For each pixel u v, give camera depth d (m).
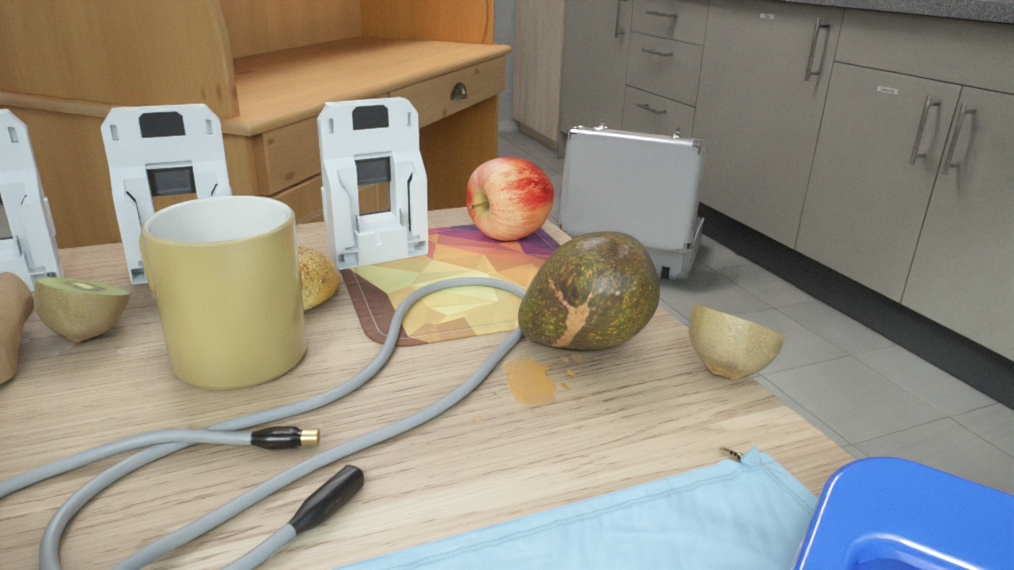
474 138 1.959
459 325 0.501
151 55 0.999
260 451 0.373
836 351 1.976
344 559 0.309
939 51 1.715
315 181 1.143
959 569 0.254
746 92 2.353
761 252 2.485
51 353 0.455
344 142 0.557
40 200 0.514
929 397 1.780
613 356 0.471
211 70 0.973
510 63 4.120
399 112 0.570
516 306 0.530
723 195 2.533
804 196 2.178
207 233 0.454
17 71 1.099
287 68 1.403
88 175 1.140
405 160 0.582
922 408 1.735
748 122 2.364
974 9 1.584
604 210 2.269
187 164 0.544
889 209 1.904
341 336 0.485
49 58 1.067
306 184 1.122
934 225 1.789
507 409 0.413
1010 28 1.557
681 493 0.351
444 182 2.044
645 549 0.317
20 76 1.101
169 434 0.363
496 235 0.628
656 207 2.209
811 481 0.363
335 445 0.379
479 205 0.621
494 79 1.793
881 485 0.280
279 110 1.046
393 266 0.591
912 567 0.293
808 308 2.216
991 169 1.637
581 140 2.238
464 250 0.626
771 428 0.403
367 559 0.308
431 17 1.866
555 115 3.698
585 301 0.426
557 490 0.352
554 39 3.592
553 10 3.560
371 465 0.365
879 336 2.063
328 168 0.554
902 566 0.294
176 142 0.534
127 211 0.526
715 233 2.707
